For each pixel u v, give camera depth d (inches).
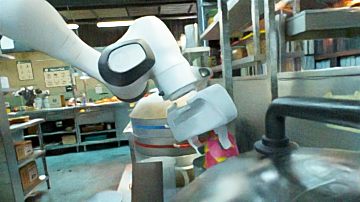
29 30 15.19
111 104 147.17
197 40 61.20
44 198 89.99
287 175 5.10
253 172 5.80
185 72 15.98
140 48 15.21
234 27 66.24
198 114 15.51
